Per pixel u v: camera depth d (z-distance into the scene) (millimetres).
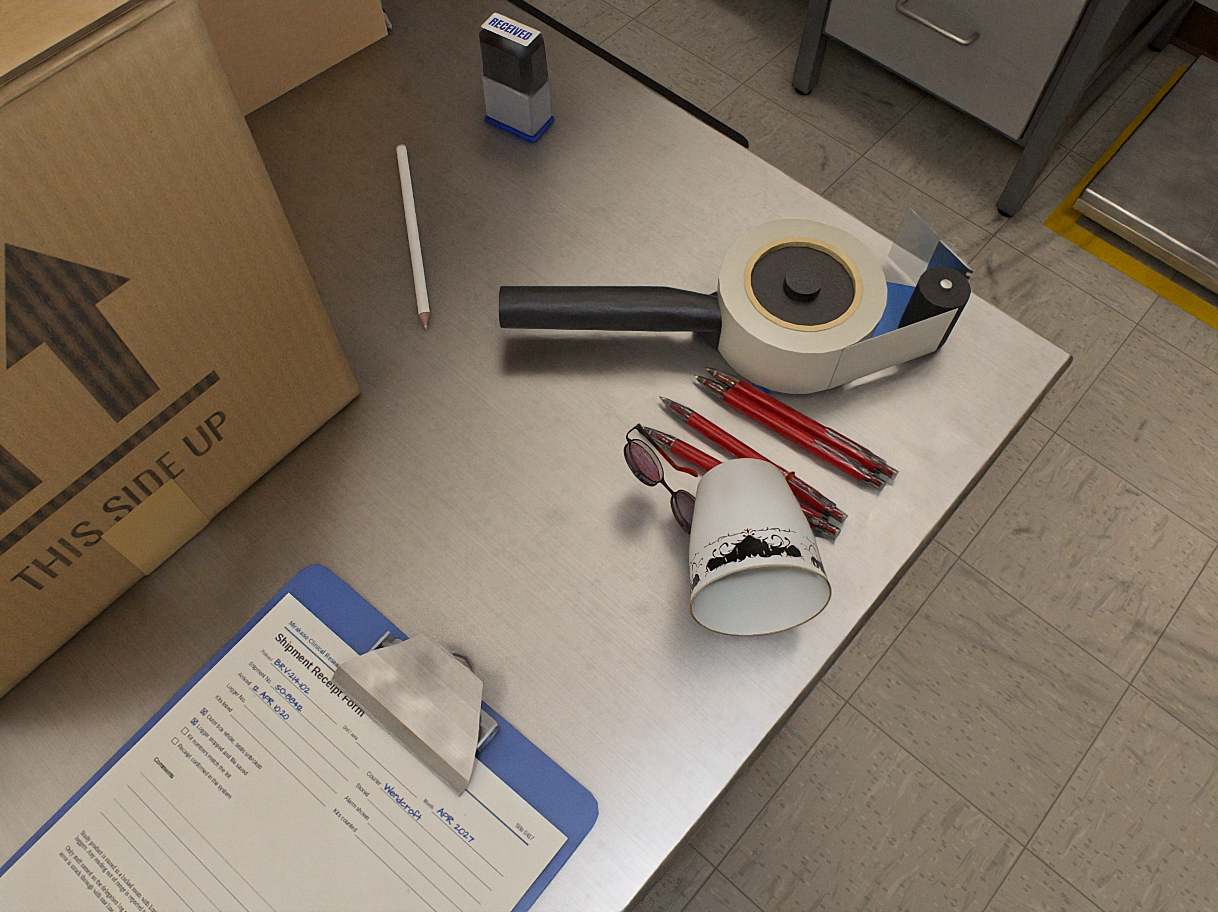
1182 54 2056
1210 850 1302
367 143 741
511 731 530
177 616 563
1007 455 1590
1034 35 1520
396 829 503
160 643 555
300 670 542
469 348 652
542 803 512
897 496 602
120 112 376
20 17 349
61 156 368
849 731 1379
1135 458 1589
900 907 1270
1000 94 1637
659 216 707
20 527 469
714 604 556
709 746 530
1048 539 1520
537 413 628
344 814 506
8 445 433
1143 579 1489
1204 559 1505
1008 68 1592
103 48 354
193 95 397
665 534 589
